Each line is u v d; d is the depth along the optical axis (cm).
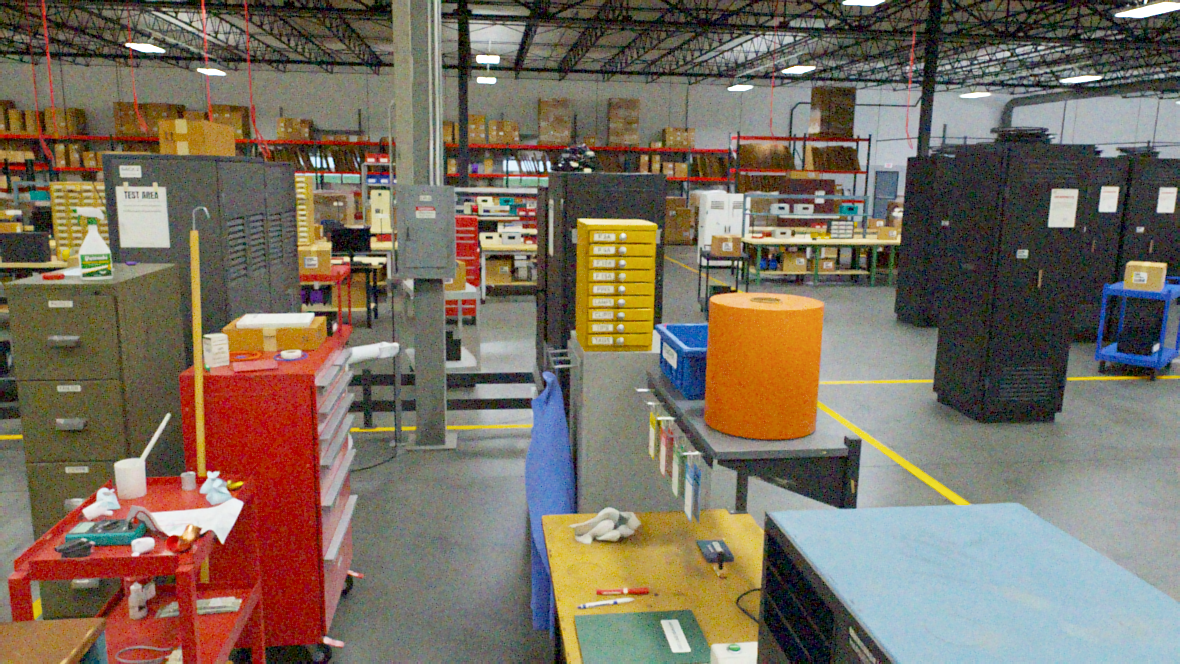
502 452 570.8
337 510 341.4
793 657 110.4
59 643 144.9
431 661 327.1
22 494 484.7
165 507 242.7
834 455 181.6
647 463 281.2
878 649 87.0
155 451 344.1
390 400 618.4
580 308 282.9
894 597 97.2
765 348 181.7
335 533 334.1
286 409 297.6
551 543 237.1
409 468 537.3
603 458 278.9
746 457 179.1
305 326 335.8
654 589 211.9
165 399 355.4
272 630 311.9
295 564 308.4
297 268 548.8
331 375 314.4
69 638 146.5
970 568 104.8
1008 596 97.9
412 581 390.2
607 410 276.0
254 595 264.3
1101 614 94.2
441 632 347.7
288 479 302.3
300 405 298.0
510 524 454.9
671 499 284.7
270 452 299.7
